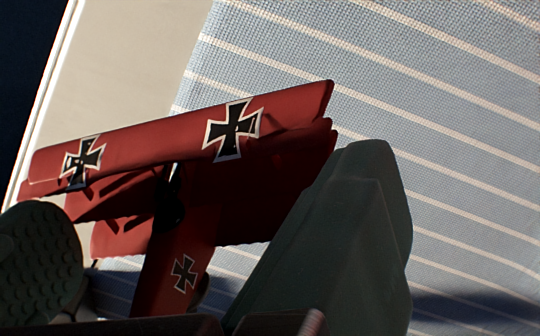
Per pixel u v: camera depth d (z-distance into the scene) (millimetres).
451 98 325
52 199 412
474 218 380
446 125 336
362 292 124
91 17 317
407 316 146
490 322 447
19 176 404
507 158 346
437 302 438
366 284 128
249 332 103
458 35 300
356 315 120
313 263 119
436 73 316
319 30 307
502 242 391
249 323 106
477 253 400
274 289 115
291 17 303
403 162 357
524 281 411
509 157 346
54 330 102
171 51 326
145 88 343
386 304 136
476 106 326
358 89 328
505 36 297
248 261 429
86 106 356
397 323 140
